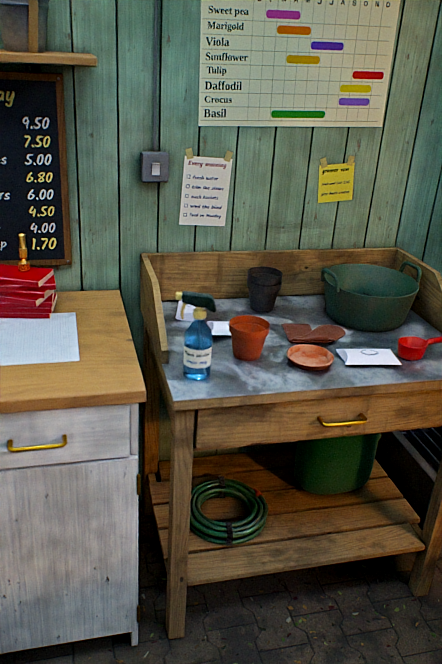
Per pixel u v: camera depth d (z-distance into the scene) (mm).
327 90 1855
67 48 1645
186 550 1718
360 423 1601
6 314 1722
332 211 2034
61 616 1687
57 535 1563
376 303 1816
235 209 1952
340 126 1913
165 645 1845
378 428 1679
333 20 1772
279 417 1582
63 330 1679
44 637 1707
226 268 2008
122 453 1500
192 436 1553
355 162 1978
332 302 1905
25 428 1407
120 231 1895
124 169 1817
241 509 2074
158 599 1993
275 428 1595
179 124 1798
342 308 1875
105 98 1720
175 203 1897
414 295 1863
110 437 1472
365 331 1883
